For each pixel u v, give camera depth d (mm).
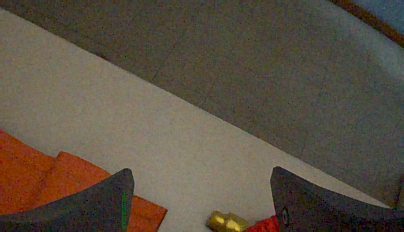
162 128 274
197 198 257
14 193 221
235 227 234
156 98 284
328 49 1602
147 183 253
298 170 285
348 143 1401
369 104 1521
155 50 1375
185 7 1505
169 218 246
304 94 1451
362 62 1626
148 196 250
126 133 266
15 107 253
